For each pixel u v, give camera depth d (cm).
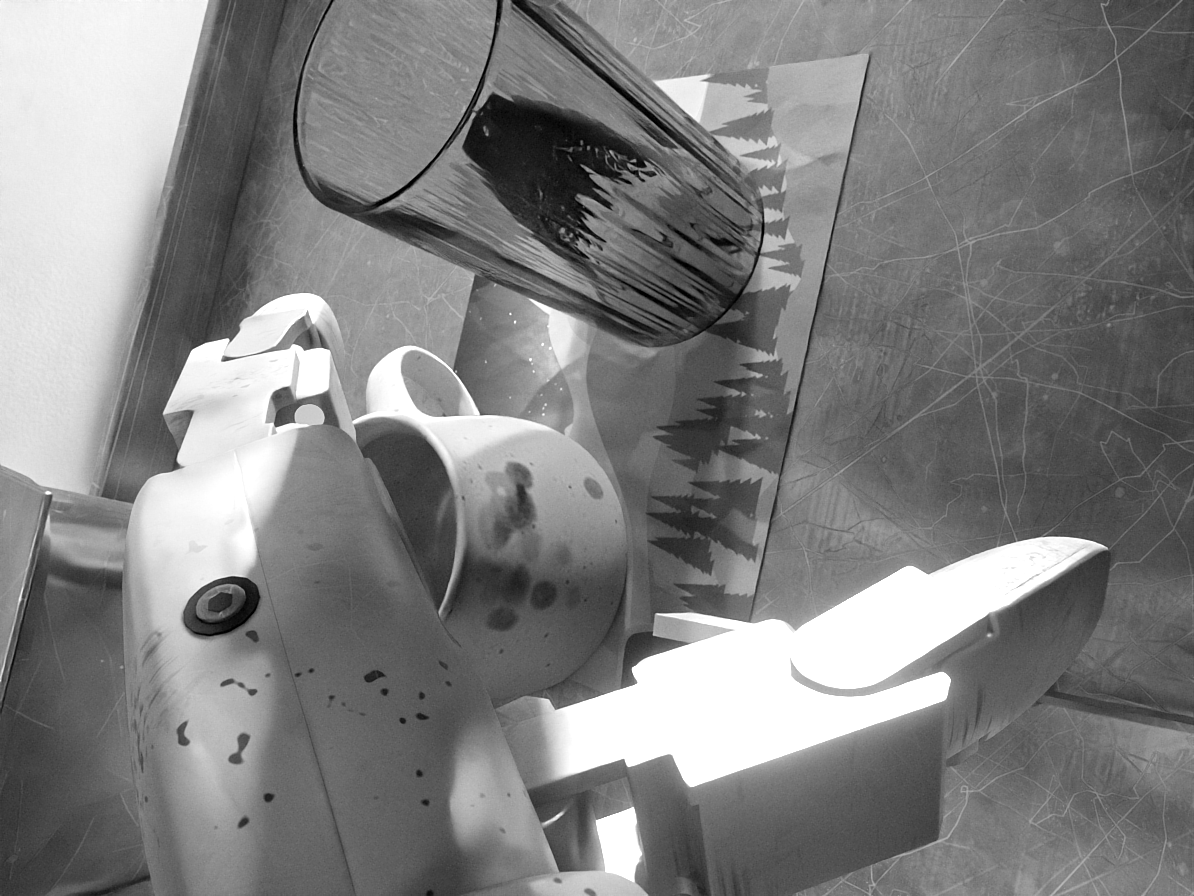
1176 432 23.2
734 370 31.4
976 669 11.9
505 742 10.0
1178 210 24.0
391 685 9.5
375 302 44.4
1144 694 22.7
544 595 29.1
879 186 29.3
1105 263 24.9
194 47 53.9
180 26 53.1
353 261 46.0
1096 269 25.0
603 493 32.0
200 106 51.4
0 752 28.2
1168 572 22.9
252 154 53.9
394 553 11.1
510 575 28.2
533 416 36.7
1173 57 24.7
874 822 11.4
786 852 11.1
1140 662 22.9
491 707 10.4
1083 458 24.4
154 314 51.1
